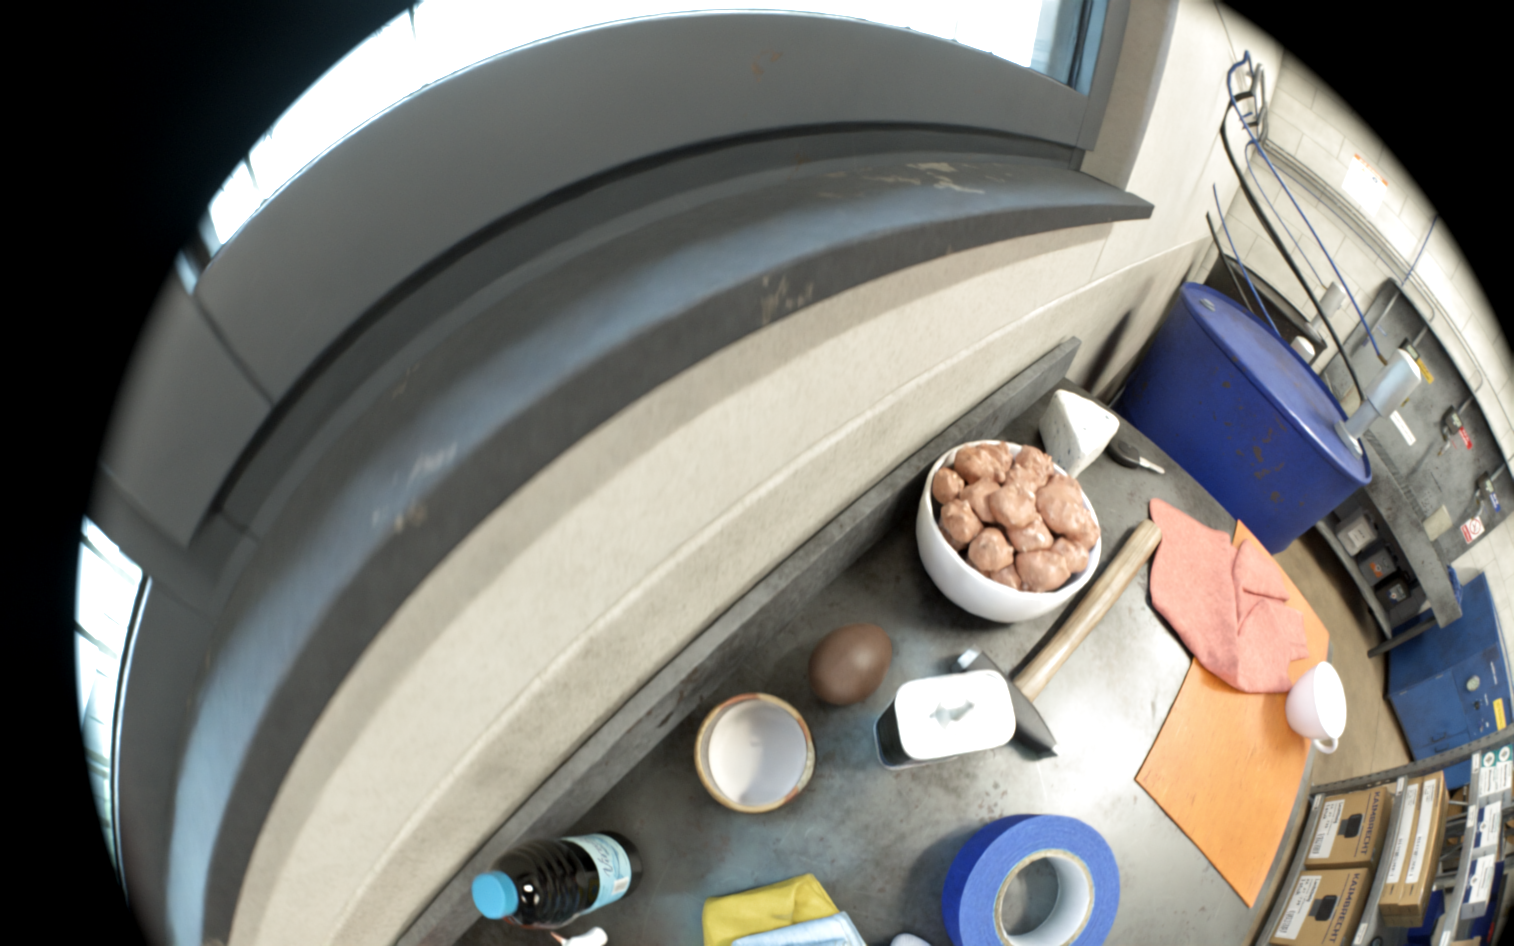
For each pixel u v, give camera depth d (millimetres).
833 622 394
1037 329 398
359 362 84
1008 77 120
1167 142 206
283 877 94
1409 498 778
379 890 178
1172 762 340
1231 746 342
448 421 87
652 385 115
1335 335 361
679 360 115
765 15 53
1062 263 312
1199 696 363
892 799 340
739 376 181
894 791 342
